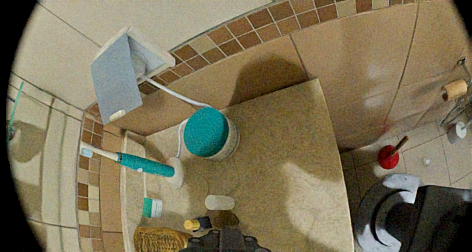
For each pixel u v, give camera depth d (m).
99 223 0.377
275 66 0.393
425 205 0.288
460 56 0.355
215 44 0.326
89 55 0.282
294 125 0.417
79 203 0.347
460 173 0.733
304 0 0.259
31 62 0.234
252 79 0.423
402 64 0.404
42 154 0.290
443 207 0.262
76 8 0.193
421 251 0.254
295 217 0.359
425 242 0.257
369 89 0.505
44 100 0.316
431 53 0.358
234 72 0.396
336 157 0.363
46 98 0.322
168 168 0.461
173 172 0.474
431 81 0.484
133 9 0.232
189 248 0.137
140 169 0.390
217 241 0.216
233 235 0.127
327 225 0.329
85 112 0.432
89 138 0.428
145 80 0.359
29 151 0.257
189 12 0.259
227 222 0.409
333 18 0.289
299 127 0.412
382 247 0.820
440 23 0.263
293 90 0.442
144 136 0.610
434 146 0.883
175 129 0.548
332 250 0.308
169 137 0.549
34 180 0.252
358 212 0.956
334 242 0.312
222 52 0.345
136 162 0.382
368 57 0.382
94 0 0.195
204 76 0.395
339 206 0.332
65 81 0.317
